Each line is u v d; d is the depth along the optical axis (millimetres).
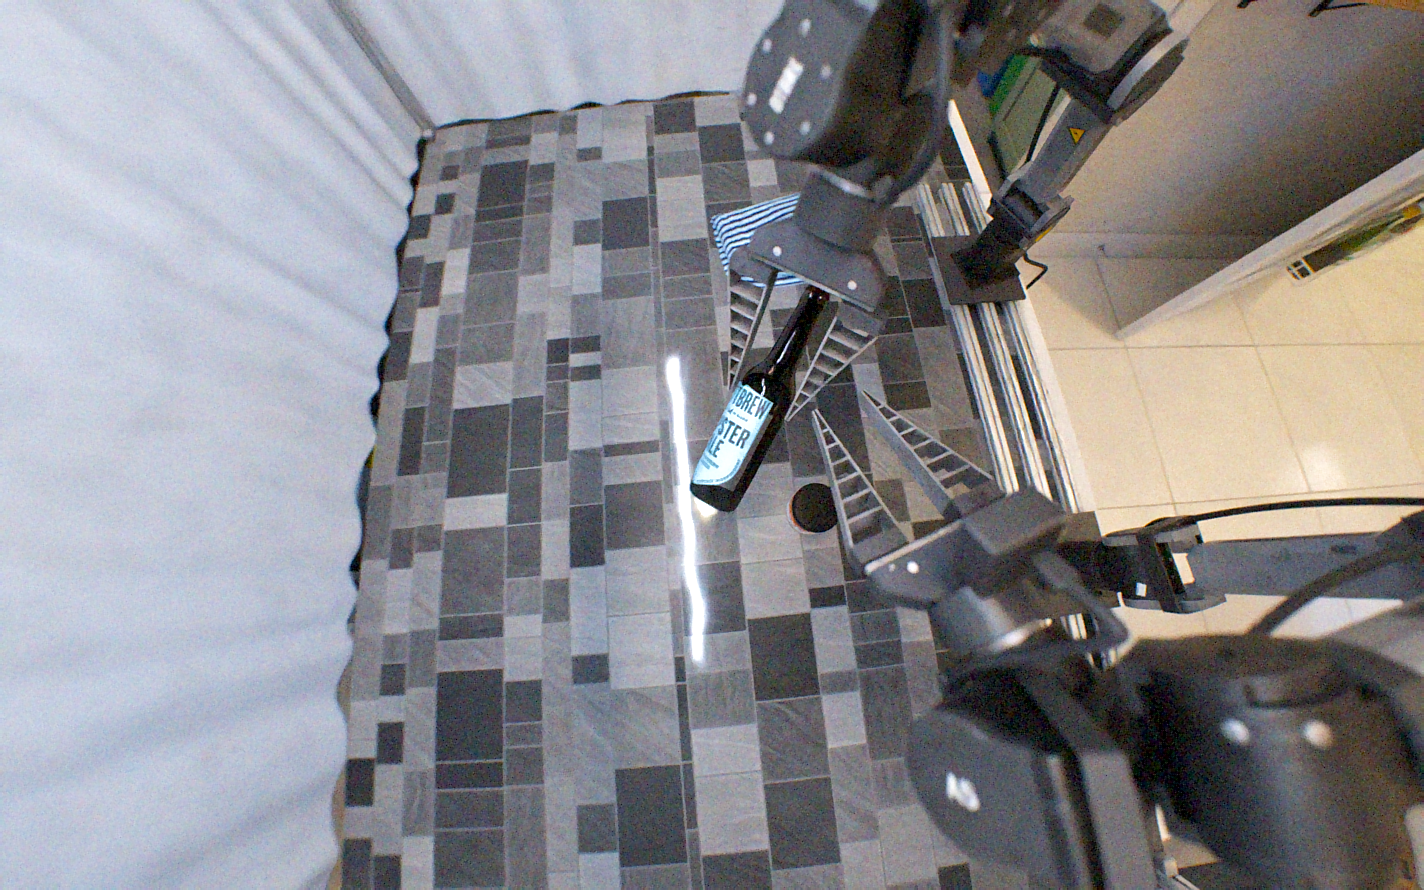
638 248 745
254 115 497
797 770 525
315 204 580
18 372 285
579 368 683
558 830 509
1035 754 135
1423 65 837
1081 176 1236
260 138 504
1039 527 172
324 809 505
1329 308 1536
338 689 1056
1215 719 129
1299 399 1430
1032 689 171
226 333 456
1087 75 309
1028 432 621
